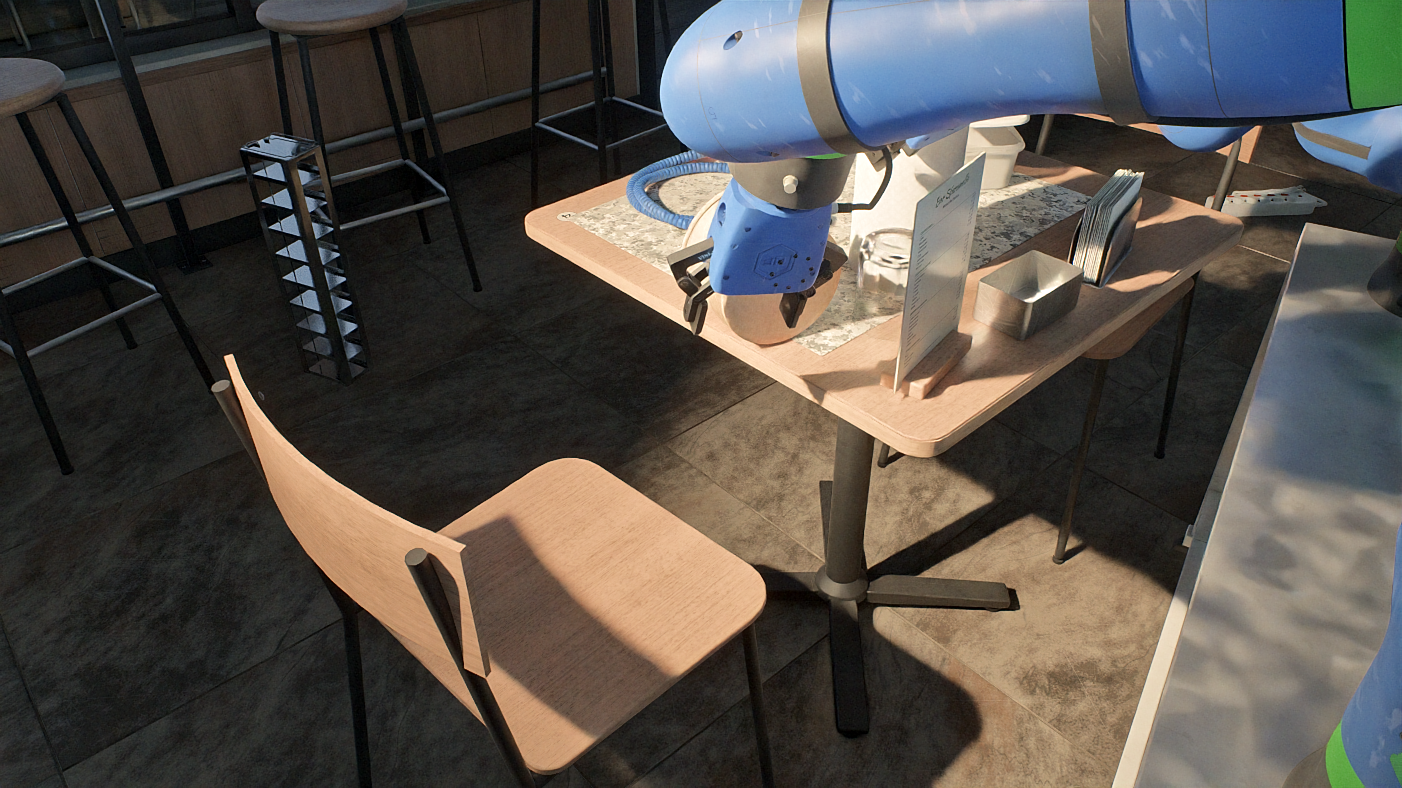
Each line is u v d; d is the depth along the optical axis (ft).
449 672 3.688
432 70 10.388
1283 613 2.811
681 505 6.592
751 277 2.893
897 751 5.061
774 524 6.430
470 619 2.682
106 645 5.718
